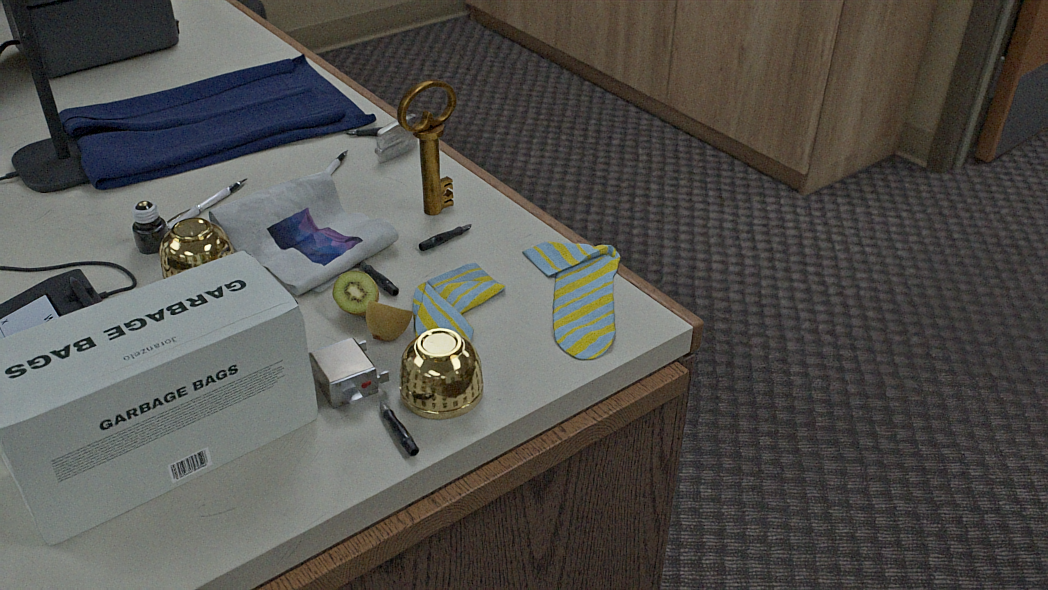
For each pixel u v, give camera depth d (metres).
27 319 0.915
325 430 0.842
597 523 1.036
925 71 2.682
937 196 2.650
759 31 2.533
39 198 1.139
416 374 0.837
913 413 1.970
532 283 1.017
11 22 1.423
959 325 2.200
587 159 2.791
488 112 3.021
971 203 2.623
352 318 0.966
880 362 2.095
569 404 0.894
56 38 1.366
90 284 0.936
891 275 2.352
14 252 1.051
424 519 0.812
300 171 1.196
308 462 0.812
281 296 0.788
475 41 3.465
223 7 1.628
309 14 3.290
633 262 2.384
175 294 0.789
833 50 2.396
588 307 0.981
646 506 1.086
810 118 2.503
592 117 3.002
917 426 1.941
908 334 2.173
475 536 0.905
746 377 2.052
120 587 0.712
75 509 0.735
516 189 2.654
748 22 2.551
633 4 2.871
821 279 2.336
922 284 2.324
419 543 0.856
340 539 0.786
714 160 2.795
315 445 0.828
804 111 2.510
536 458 0.871
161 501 0.777
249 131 1.231
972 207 2.606
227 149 1.223
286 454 0.819
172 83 1.391
